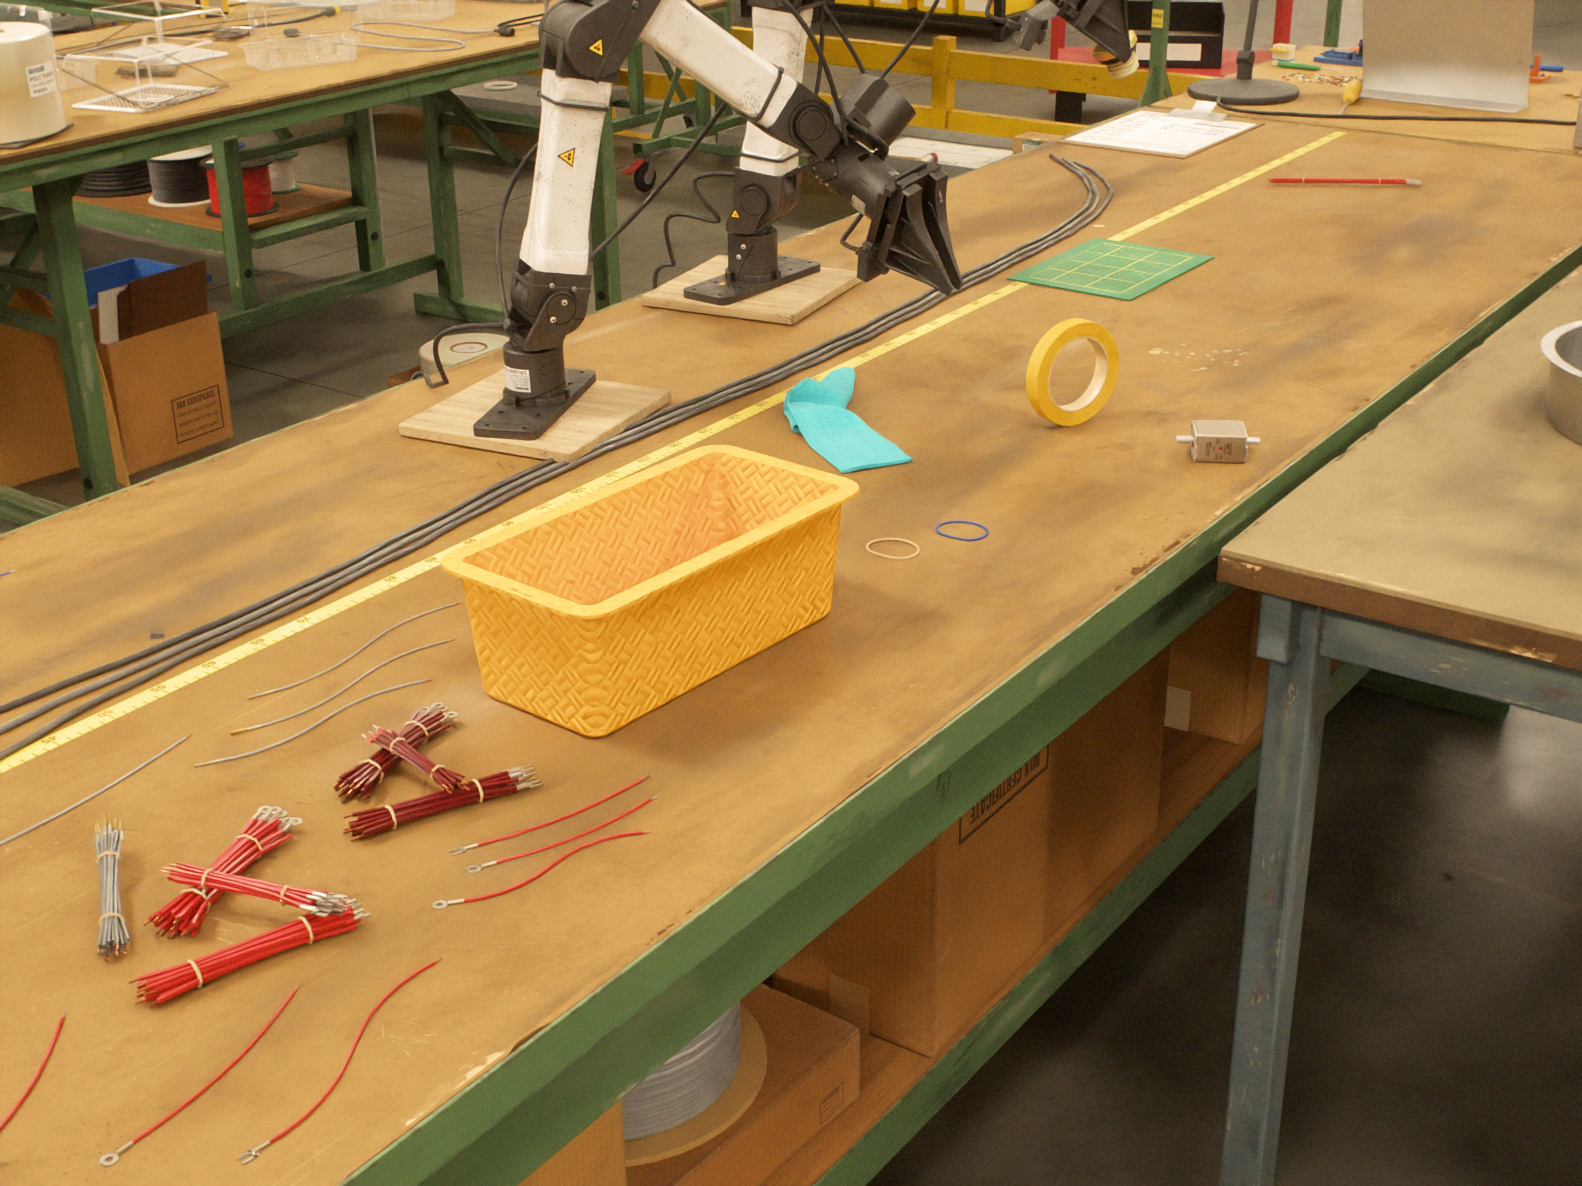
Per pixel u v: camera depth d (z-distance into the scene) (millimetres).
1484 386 2197
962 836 2010
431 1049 1162
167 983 1202
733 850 1354
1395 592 1718
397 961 1242
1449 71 3594
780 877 1356
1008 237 2790
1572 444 2032
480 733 1507
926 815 1598
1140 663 1887
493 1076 1144
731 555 1522
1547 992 2664
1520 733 3305
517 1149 1246
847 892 1520
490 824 1388
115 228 5594
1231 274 2609
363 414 2157
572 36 1949
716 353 2334
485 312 5407
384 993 1212
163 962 1244
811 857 1384
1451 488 1928
